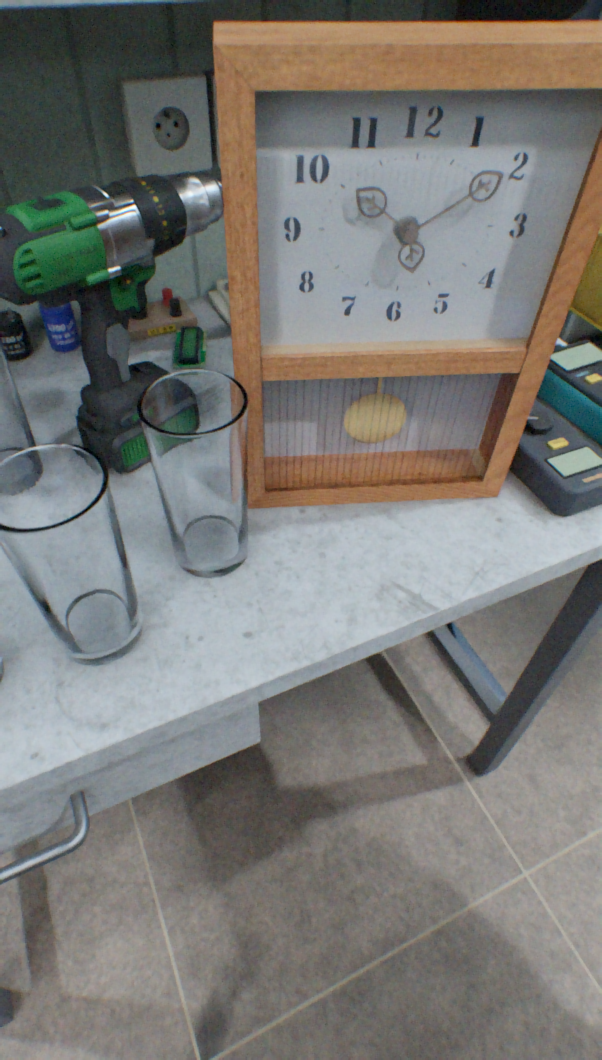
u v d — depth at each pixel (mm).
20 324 655
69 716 396
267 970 952
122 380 515
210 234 738
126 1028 902
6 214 390
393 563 488
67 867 1044
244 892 1023
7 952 962
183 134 631
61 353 689
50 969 948
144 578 473
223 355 690
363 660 1329
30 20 538
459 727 1229
